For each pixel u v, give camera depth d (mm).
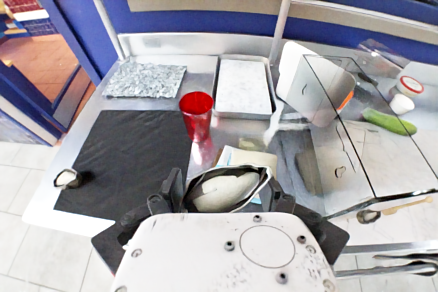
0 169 1248
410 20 475
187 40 571
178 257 70
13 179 1208
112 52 631
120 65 547
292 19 507
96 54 636
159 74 541
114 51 628
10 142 1398
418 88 537
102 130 431
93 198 338
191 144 416
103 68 697
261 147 418
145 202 341
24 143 1394
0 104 943
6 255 919
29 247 962
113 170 374
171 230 86
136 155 396
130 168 378
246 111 446
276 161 388
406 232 314
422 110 523
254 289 57
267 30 547
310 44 551
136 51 606
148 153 400
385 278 945
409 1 435
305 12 473
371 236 312
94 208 327
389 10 466
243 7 479
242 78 512
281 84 471
